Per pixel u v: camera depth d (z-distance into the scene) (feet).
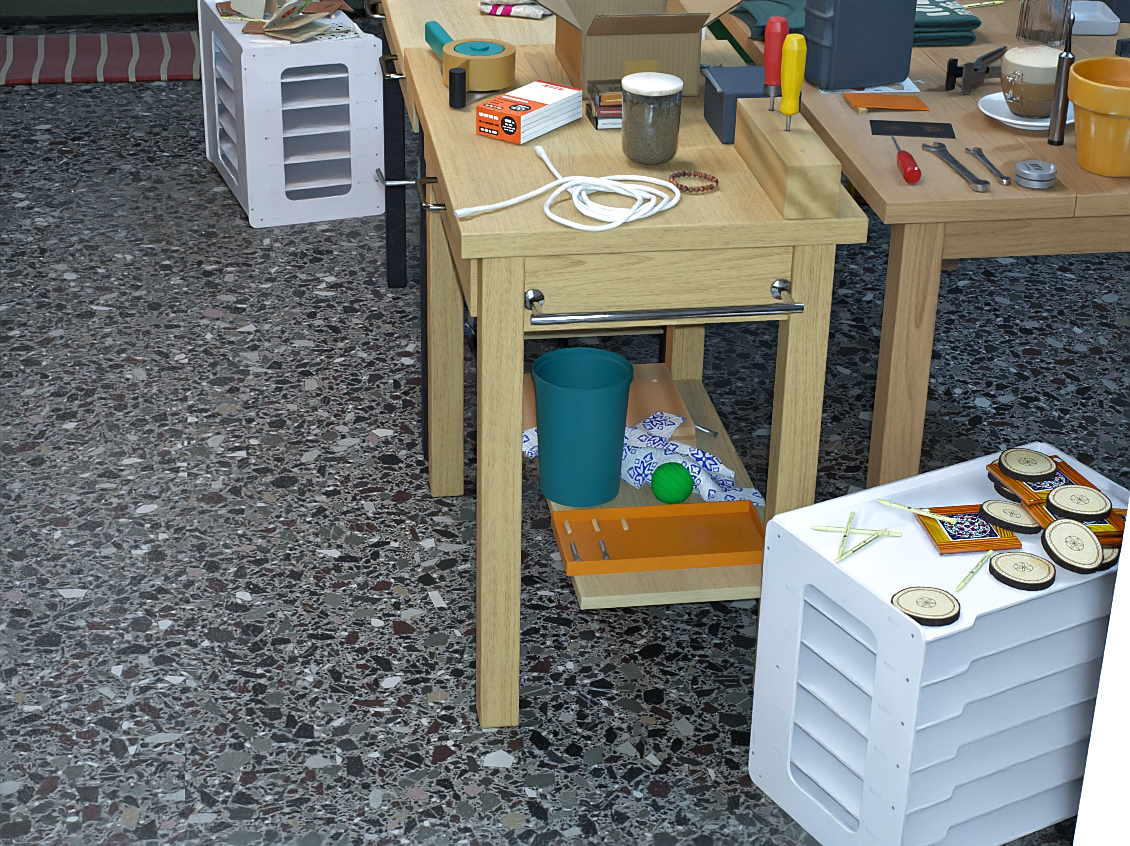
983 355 13.492
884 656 8.235
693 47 9.953
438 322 11.160
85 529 11.240
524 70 10.424
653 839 8.953
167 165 16.395
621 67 9.943
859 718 8.598
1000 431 12.516
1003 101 9.764
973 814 8.705
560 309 8.801
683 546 9.870
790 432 9.197
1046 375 13.238
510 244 8.484
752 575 9.663
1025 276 14.705
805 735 9.189
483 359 8.809
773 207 8.766
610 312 8.600
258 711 9.748
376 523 11.363
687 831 9.007
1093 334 13.827
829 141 9.444
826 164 8.574
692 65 9.993
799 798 9.018
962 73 10.091
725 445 10.836
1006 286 14.535
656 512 10.109
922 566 8.500
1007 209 8.759
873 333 13.770
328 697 9.863
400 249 14.162
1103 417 12.714
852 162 9.108
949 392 12.986
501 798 9.190
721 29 19.095
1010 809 9.077
